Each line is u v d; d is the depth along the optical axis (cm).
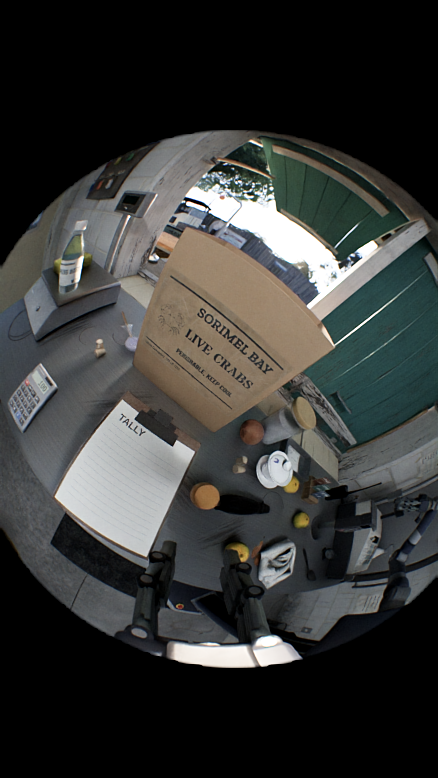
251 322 23.2
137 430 32.5
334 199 26.4
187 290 22.6
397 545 36.8
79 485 19.0
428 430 39.4
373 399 57.2
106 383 32.5
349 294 33.9
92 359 32.0
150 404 37.9
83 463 21.6
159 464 32.0
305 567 35.4
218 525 32.2
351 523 36.3
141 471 28.9
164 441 35.2
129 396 34.9
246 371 29.1
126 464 27.6
